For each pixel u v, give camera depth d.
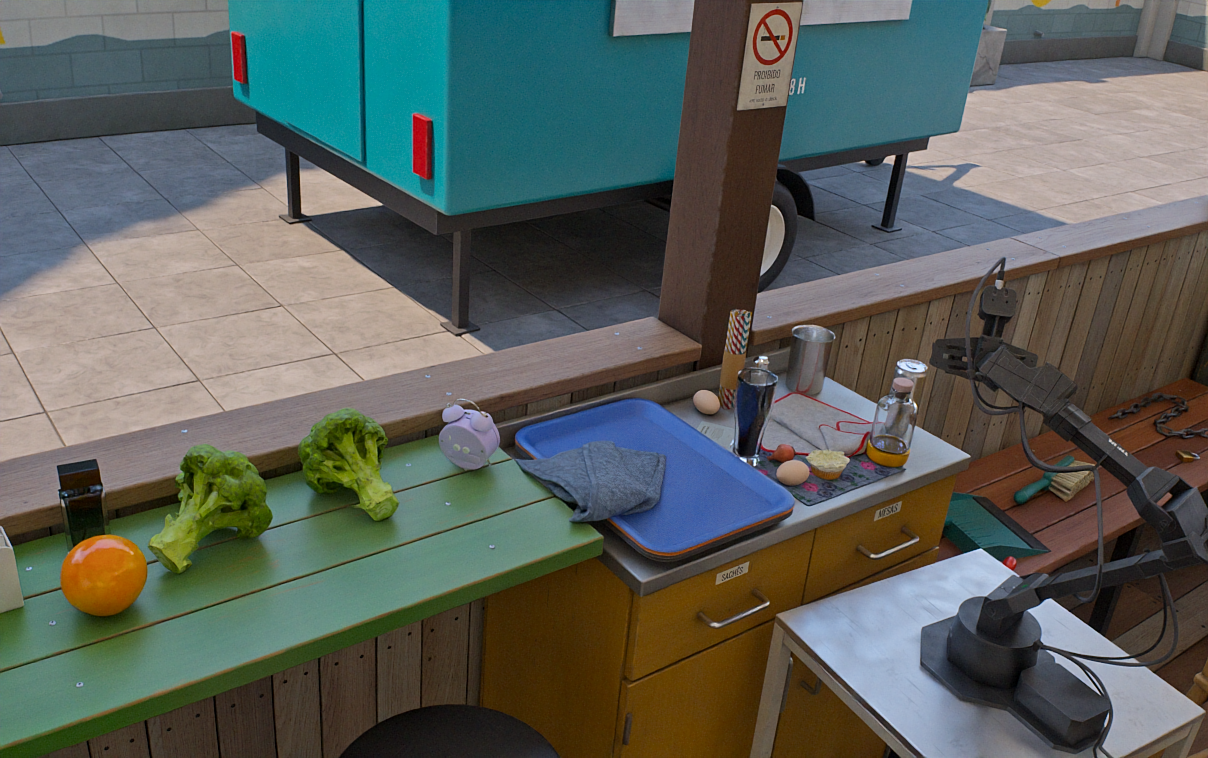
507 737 1.582
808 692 2.117
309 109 4.700
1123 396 3.476
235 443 1.729
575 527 1.684
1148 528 3.628
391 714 2.136
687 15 4.394
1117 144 8.616
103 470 1.633
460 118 3.956
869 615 1.824
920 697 1.659
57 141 6.465
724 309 2.207
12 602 1.416
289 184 5.496
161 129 6.794
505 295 4.949
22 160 6.103
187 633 1.410
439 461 1.823
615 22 4.184
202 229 5.376
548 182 4.322
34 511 1.534
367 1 4.167
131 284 4.719
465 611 2.140
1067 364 3.169
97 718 1.275
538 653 1.986
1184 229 3.224
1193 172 8.044
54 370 3.990
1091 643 1.805
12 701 1.279
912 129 5.685
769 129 2.076
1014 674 1.666
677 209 2.181
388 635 2.047
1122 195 7.288
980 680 1.683
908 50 5.408
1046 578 1.647
